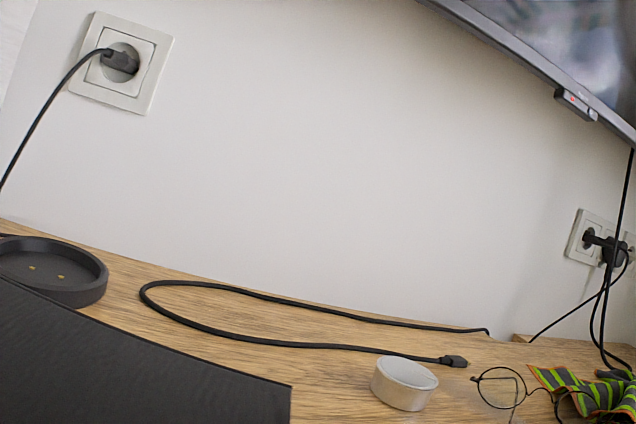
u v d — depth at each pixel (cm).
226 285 38.1
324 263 44.1
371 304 46.9
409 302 48.8
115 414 12.7
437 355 38.8
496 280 53.6
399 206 46.3
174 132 36.8
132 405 13.6
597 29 39.1
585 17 38.1
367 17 41.8
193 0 35.5
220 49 37.1
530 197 53.6
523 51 35.5
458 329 48.5
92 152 34.3
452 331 47.9
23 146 22.6
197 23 36.0
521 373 39.6
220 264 40.1
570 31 37.5
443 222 48.8
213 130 38.1
